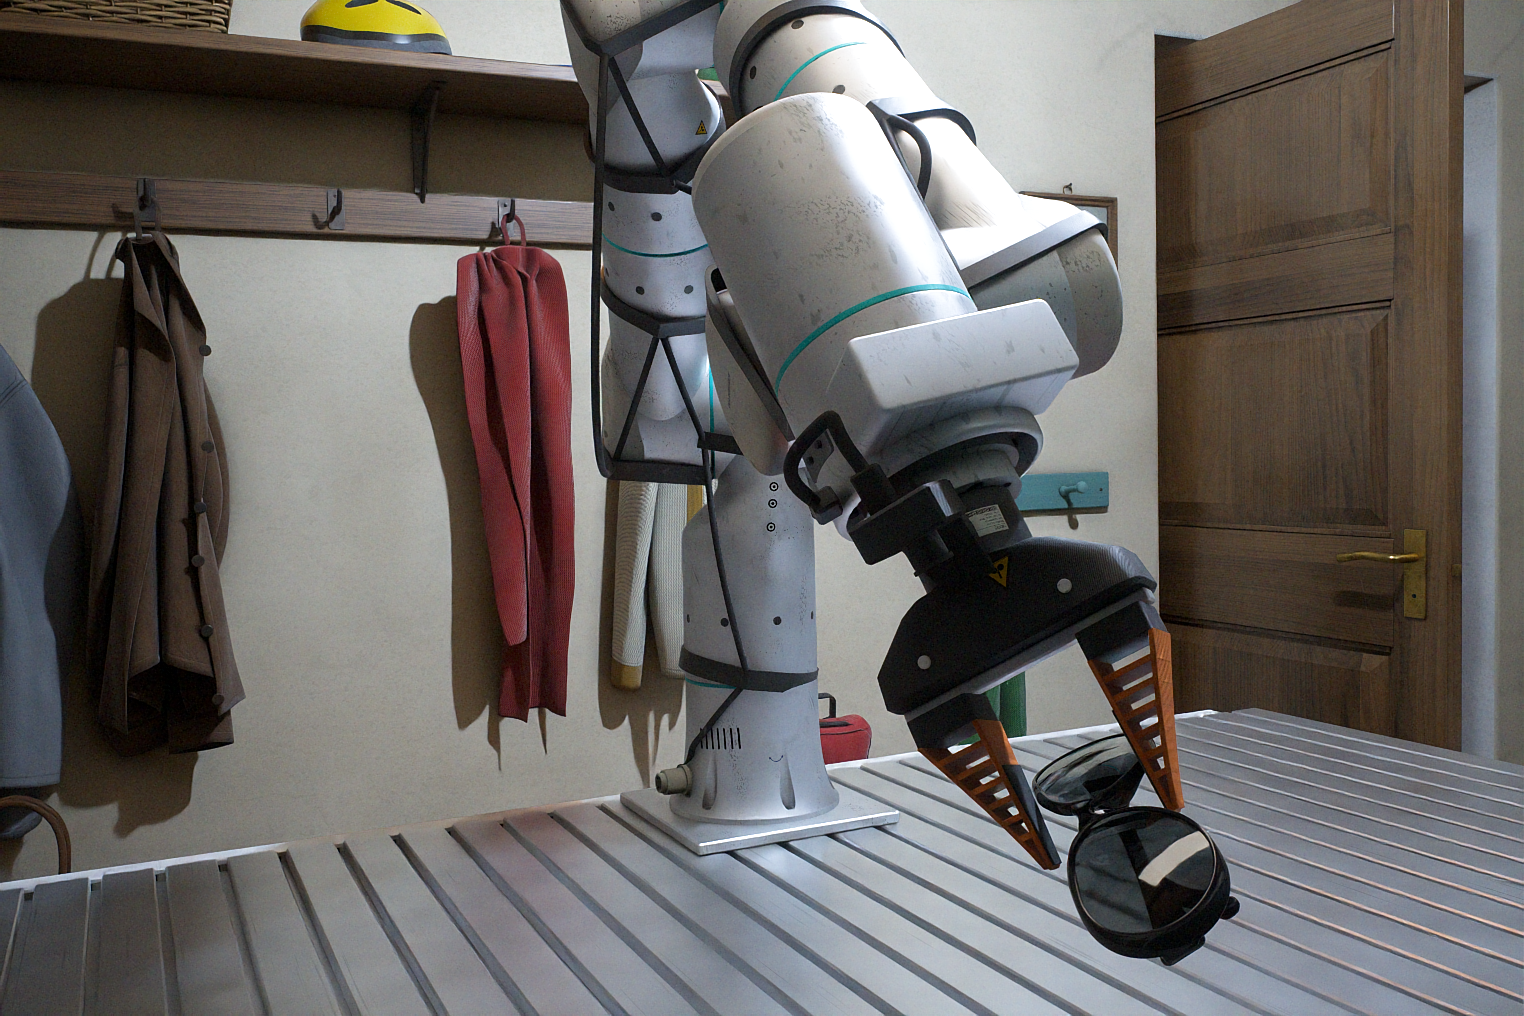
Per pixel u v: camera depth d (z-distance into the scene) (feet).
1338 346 8.356
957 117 2.548
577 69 3.155
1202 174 9.321
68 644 6.618
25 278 6.619
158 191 6.794
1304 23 8.464
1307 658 8.693
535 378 7.378
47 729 6.350
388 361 7.349
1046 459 9.168
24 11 5.946
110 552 6.412
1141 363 9.470
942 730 1.786
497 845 3.844
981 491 1.808
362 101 7.115
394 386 7.367
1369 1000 2.654
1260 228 8.876
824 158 1.926
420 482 7.445
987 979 2.803
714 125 3.316
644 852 3.743
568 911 3.278
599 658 7.911
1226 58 9.061
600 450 3.261
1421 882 3.340
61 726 6.489
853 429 1.752
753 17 2.744
